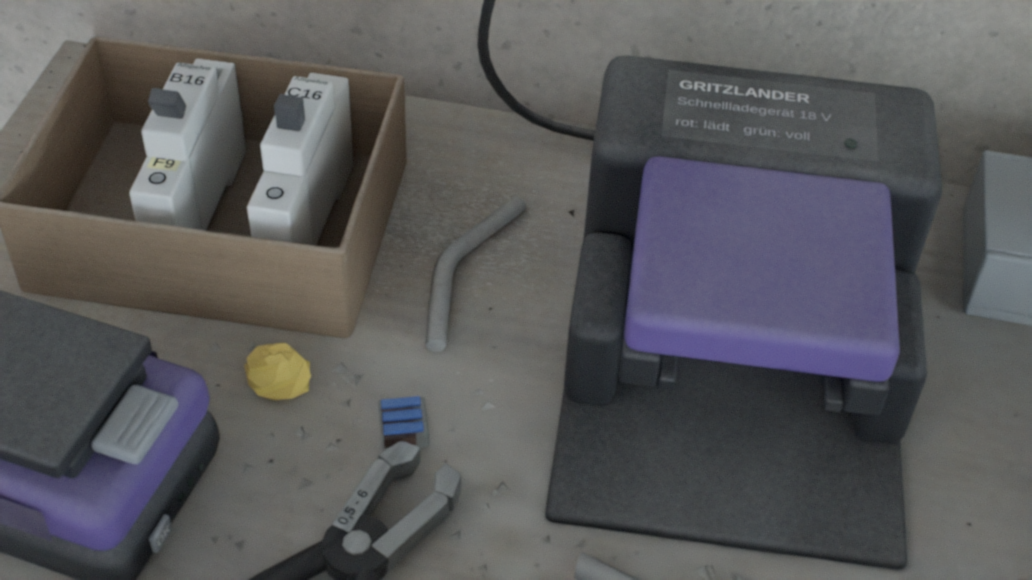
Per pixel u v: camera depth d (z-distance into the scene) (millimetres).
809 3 621
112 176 629
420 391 555
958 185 648
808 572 505
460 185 636
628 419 541
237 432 539
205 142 580
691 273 481
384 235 613
